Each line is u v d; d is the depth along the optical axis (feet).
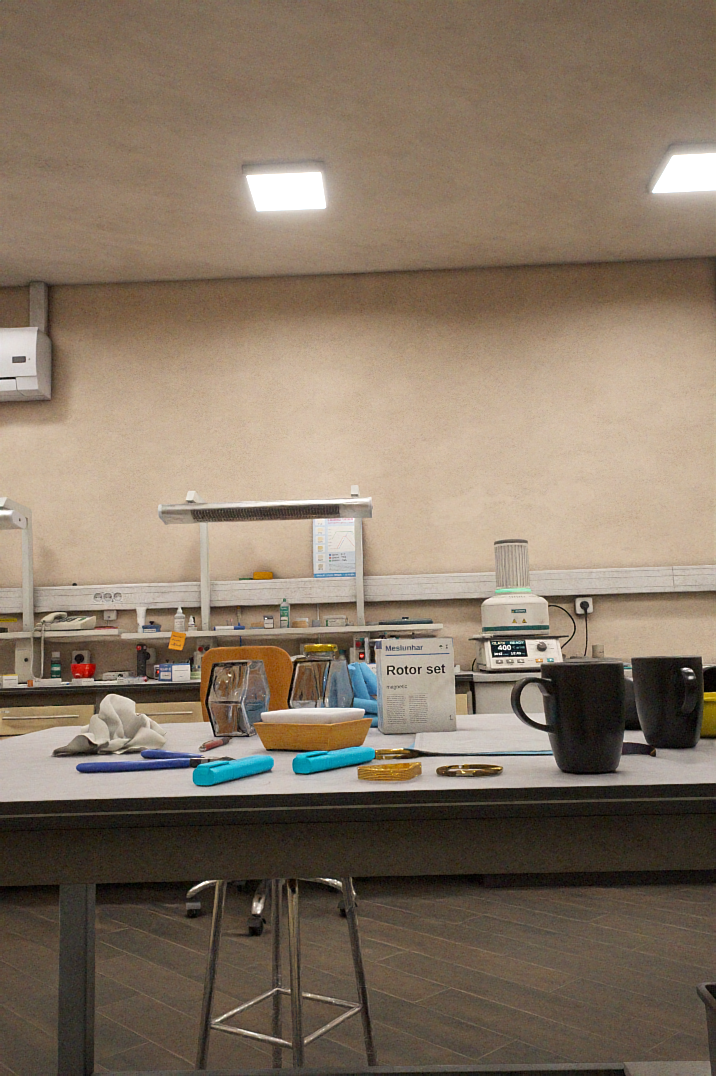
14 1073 6.961
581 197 12.282
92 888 5.447
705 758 3.292
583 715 2.949
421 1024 7.603
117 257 13.687
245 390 14.342
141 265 13.990
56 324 14.568
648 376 14.163
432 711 4.565
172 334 14.488
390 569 13.938
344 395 14.282
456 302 14.401
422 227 13.005
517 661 12.006
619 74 9.660
